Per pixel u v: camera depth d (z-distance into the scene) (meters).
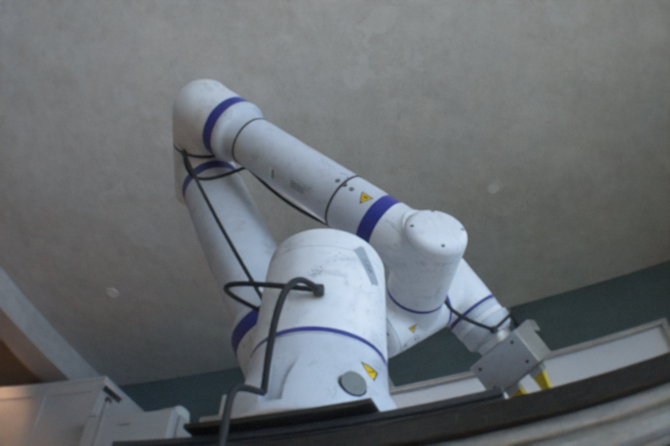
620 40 1.968
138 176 2.453
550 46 2.012
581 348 1.775
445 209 2.523
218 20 1.992
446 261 0.786
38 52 2.051
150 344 3.238
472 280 0.957
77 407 2.684
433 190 2.459
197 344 3.208
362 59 2.085
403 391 1.935
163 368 3.393
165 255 2.757
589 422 0.359
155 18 1.982
